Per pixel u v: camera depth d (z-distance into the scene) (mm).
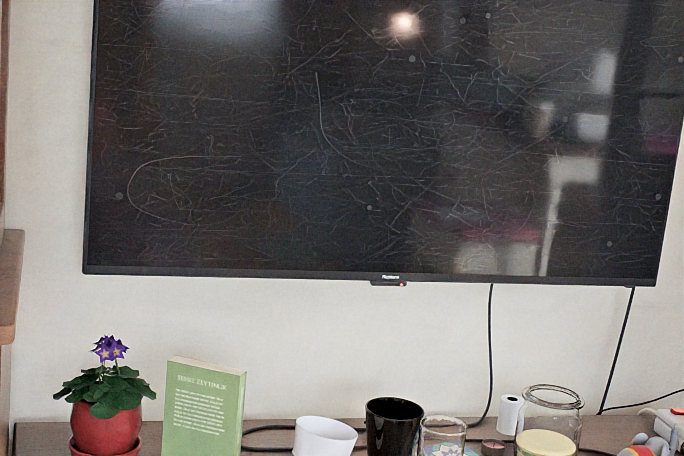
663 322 2011
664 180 1834
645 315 1998
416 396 1922
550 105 1749
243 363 1826
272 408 1859
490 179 1755
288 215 1685
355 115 1673
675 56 1783
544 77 1735
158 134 1606
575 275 1836
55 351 1741
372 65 1661
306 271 1716
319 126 1663
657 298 1996
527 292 1926
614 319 1984
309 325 1839
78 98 1655
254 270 1694
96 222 1614
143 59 1574
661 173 1829
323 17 1624
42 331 1728
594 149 1788
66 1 1617
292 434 1751
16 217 1675
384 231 1731
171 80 1591
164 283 1759
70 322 1736
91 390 1554
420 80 1685
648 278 1873
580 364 1989
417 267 1760
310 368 1858
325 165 1681
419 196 1732
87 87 1654
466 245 1773
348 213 1709
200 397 1538
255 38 1607
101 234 1621
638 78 1776
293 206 1684
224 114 1623
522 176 1767
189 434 1554
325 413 1886
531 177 1772
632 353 2011
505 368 1952
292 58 1628
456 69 1695
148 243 1641
